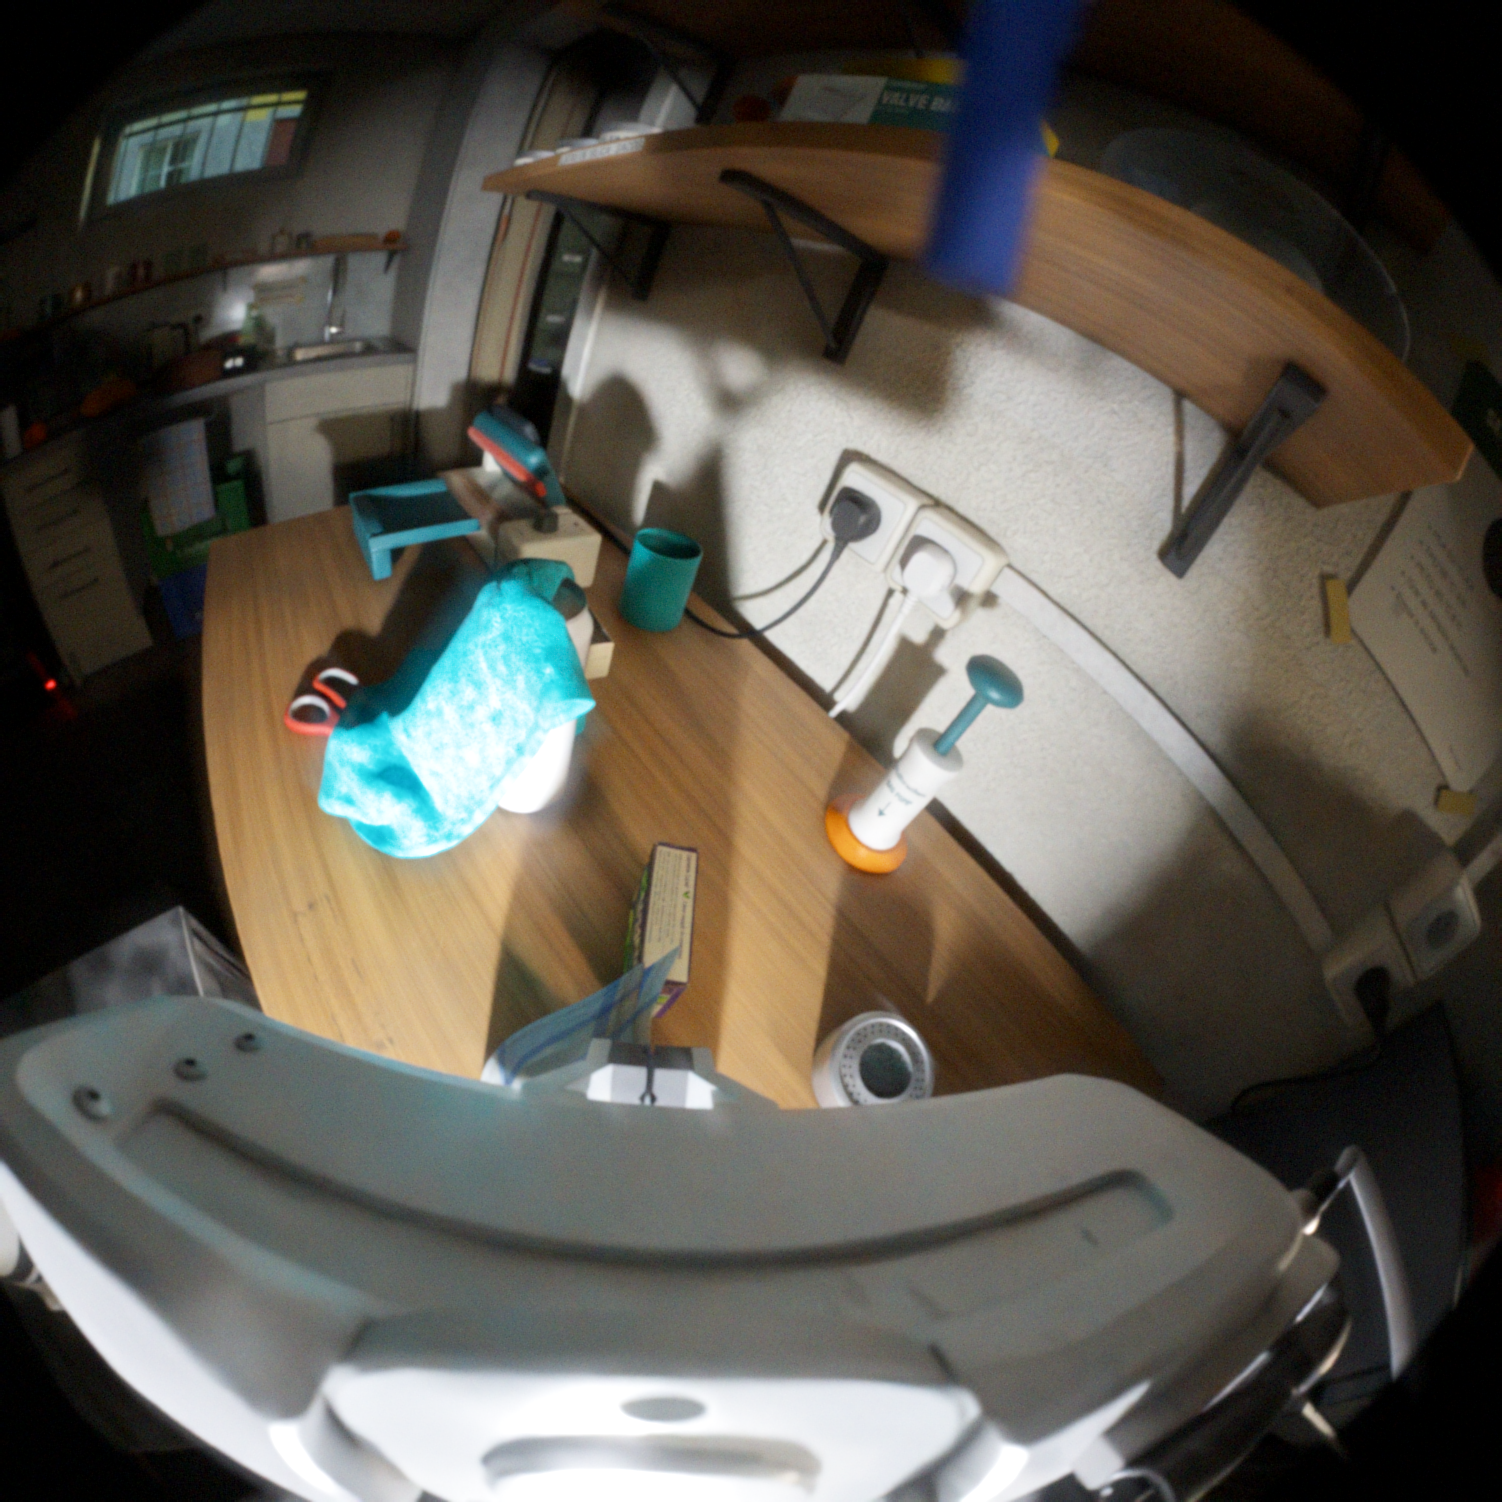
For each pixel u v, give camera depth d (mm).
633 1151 62
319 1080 57
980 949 408
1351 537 162
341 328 1184
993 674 311
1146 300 135
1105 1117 64
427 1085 67
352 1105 55
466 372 1311
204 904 827
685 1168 59
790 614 508
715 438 574
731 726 496
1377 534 141
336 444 1242
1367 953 178
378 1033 236
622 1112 73
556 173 265
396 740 295
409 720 277
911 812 399
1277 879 267
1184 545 259
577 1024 198
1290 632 230
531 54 439
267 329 1005
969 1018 359
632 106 983
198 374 717
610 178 274
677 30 183
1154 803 361
